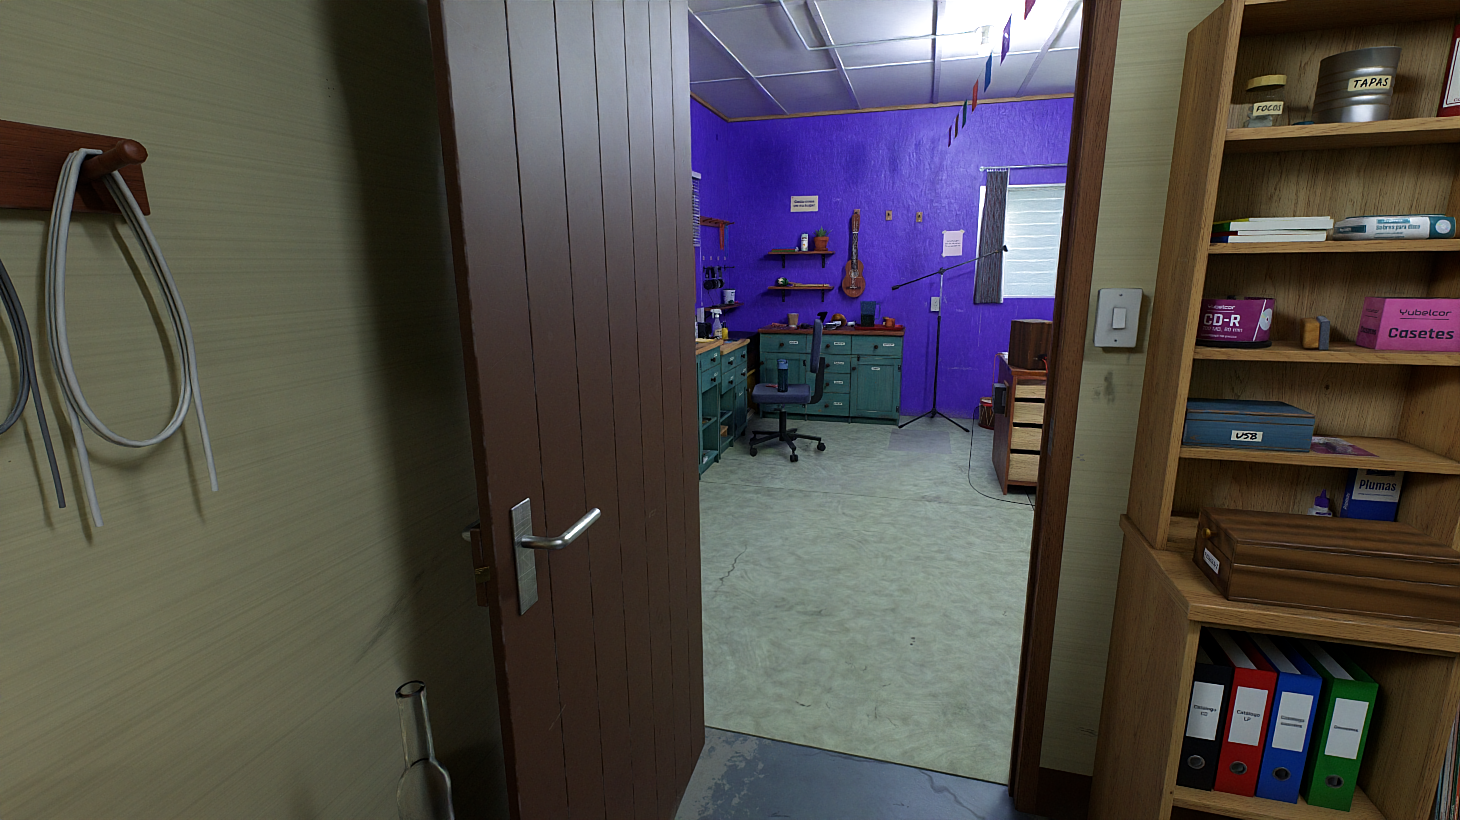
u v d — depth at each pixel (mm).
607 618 1169
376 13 897
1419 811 1040
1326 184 1201
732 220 5894
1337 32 1152
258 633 779
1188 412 1205
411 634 1020
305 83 801
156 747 678
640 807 1374
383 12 908
